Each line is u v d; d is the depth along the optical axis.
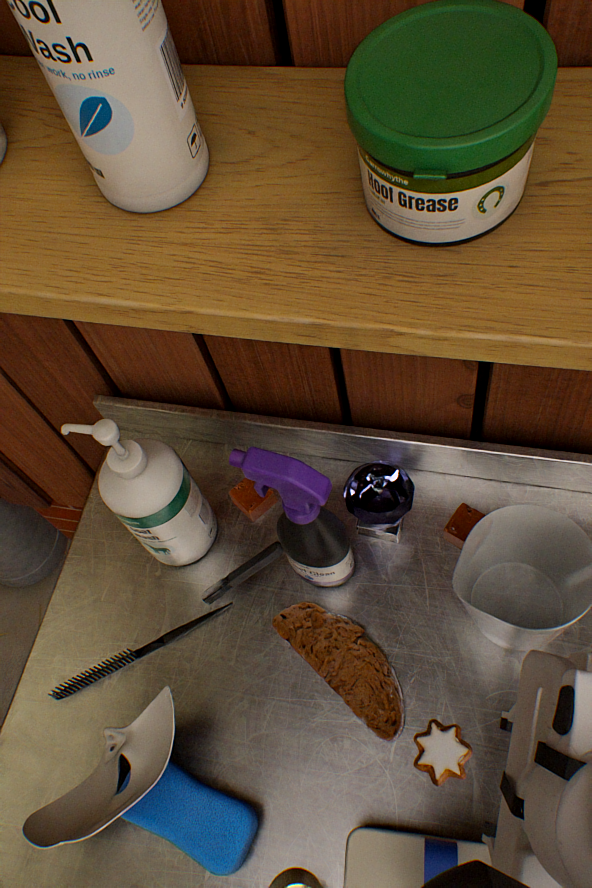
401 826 0.781
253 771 0.823
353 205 0.460
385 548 0.911
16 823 0.836
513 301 0.413
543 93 0.373
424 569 0.893
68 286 0.464
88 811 0.796
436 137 0.373
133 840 0.811
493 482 0.930
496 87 0.381
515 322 0.407
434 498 0.931
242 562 0.929
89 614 0.928
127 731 0.827
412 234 0.431
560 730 0.510
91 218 0.486
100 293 0.458
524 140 0.380
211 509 0.935
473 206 0.408
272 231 0.460
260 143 0.495
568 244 0.424
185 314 0.448
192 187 0.476
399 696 0.823
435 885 0.406
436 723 0.811
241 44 0.522
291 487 0.693
